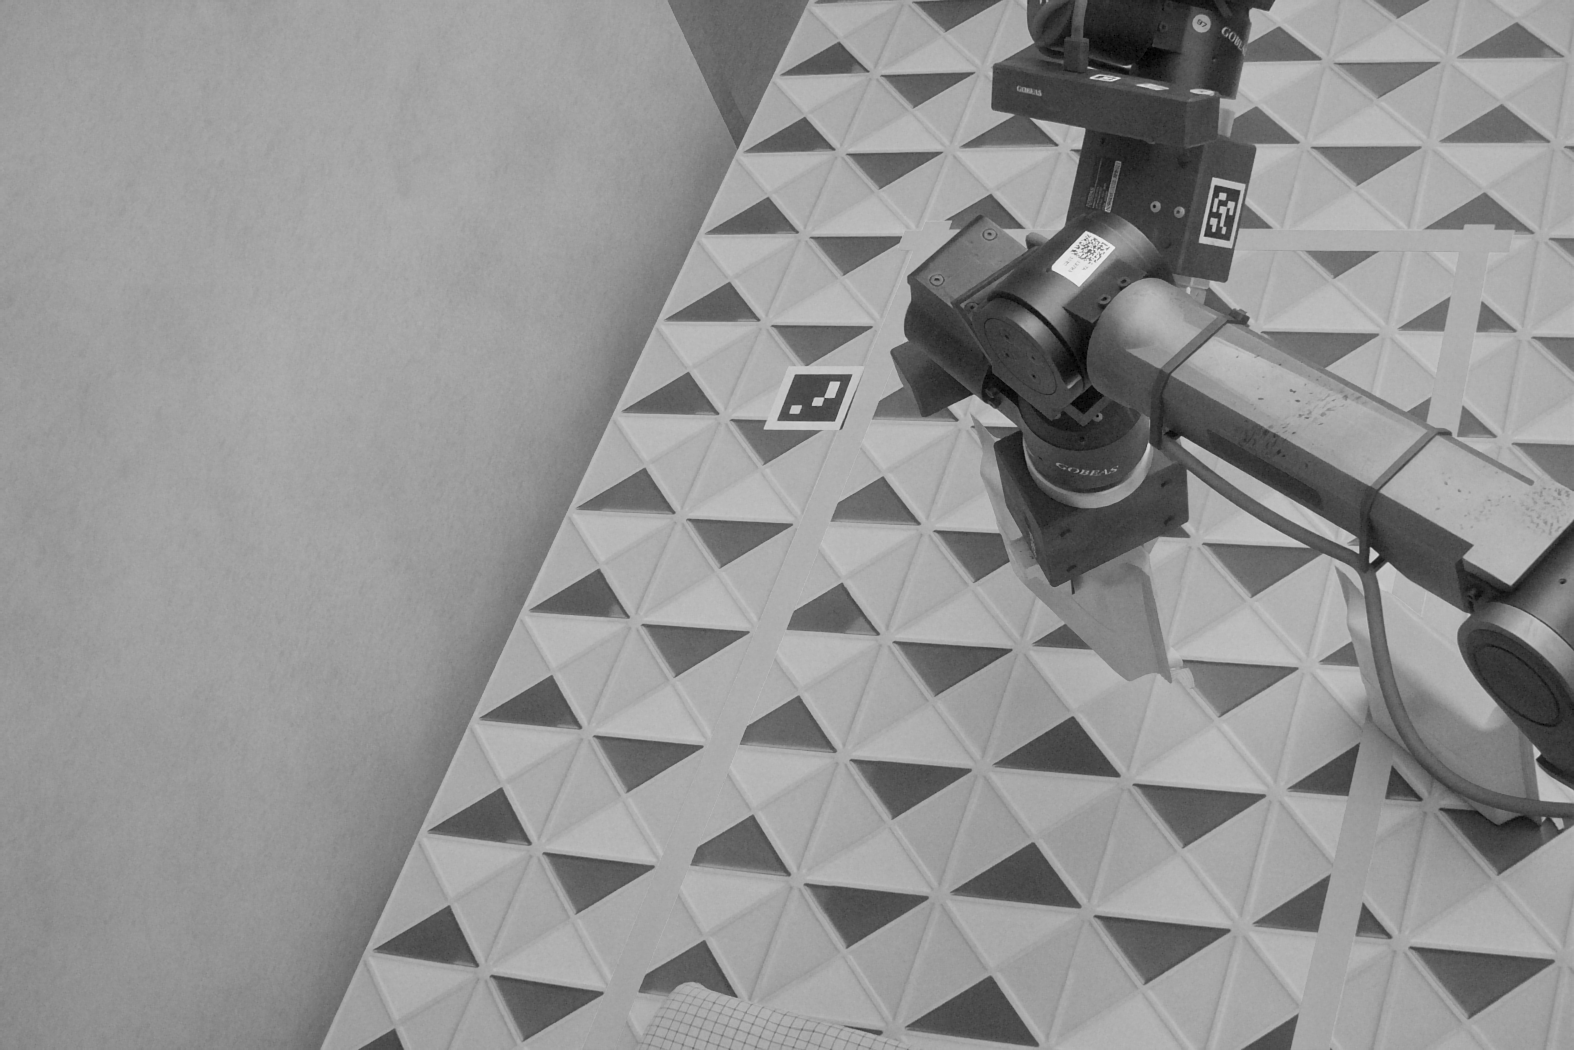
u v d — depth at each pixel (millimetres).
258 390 1599
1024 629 1583
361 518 1706
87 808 1455
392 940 1586
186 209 1528
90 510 1455
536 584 1750
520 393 1887
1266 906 1396
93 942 1460
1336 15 1865
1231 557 1566
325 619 1670
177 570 1529
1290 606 1526
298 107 1629
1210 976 1379
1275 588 1539
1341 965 1356
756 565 1694
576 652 1696
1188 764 1476
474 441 1831
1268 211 1753
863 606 1639
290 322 1628
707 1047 1426
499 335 1859
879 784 1542
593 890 1560
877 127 1952
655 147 2067
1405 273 1672
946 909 1467
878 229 1874
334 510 1677
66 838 1439
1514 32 1790
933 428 1722
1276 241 1731
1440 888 1366
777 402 1789
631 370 2040
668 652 1669
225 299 1566
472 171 1820
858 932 1476
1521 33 1787
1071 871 1455
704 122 2144
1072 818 1479
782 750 1584
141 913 1500
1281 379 1005
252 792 1600
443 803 1647
